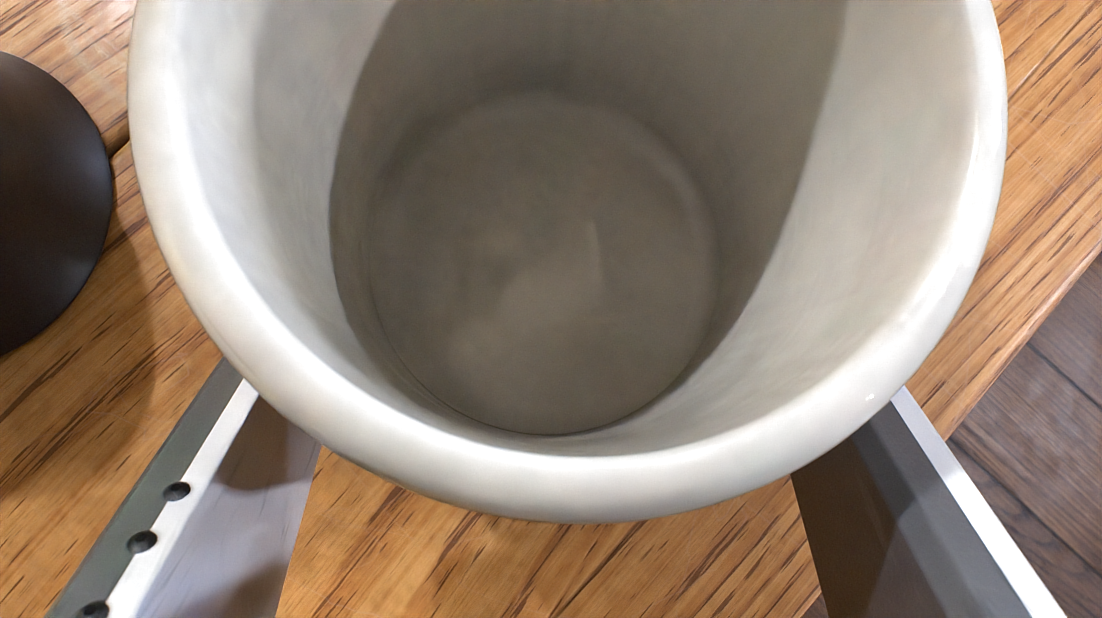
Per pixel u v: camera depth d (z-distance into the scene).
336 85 0.102
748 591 0.149
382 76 0.114
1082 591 0.894
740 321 0.121
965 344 0.158
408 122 0.134
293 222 0.090
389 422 0.058
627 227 0.150
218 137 0.069
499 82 0.142
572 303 0.147
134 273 0.150
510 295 0.147
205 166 0.063
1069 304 0.939
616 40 0.126
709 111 0.127
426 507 0.147
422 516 0.147
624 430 0.106
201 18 0.065
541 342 0.146
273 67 0.082
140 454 0.145
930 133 0.072
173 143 0.060
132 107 0.061
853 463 0.084
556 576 0.147
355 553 0.145
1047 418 0.919
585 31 0.125
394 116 0.127
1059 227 0.163
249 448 0.084
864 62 0.084
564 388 0.145
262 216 0.077
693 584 0.148
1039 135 0.165
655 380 0.146
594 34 0.126
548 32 0.126
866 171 0.085
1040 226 0.162
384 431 0.058
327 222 0.110
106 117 0.154
